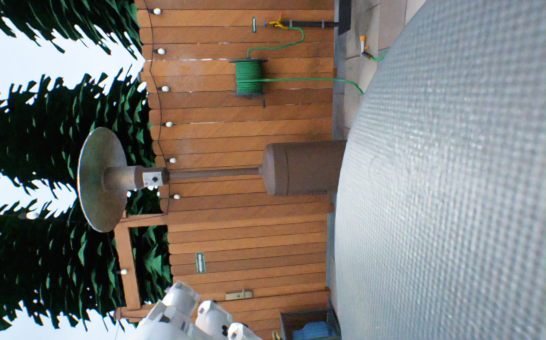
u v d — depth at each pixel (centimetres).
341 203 73.0
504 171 27.1
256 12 258.1
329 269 340.6
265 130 283.8
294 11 261.5
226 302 323.7
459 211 32.9
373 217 55.1
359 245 62.6
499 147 27.4
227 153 284.8
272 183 221.6
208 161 284.5
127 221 288.3
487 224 29.2
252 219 306.5
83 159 196.9
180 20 252.6
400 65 43.2
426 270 39.6
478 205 30.2
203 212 296.1
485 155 29.0
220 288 321.5
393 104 45.8
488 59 28.1
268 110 279.6
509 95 26.2
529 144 24.7
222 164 286.8
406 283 44.7
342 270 74.7
